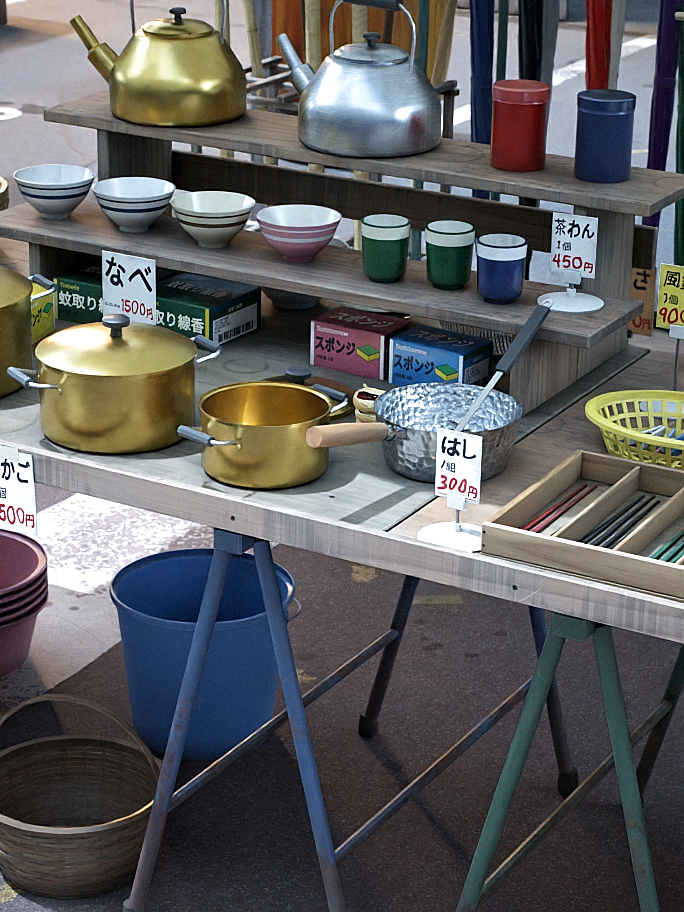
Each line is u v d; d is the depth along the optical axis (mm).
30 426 2893
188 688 2883
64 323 3285
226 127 3303
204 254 3160
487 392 2832
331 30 3218
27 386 2771
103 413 2780
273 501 2679
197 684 2883
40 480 2790
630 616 2435
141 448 2805
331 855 2858
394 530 2606
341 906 2875
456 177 3081
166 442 2822
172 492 2693
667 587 2441
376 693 3548
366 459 2811
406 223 3029
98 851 3080
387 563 2571
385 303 2995
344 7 6709
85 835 3056
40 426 2893
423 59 4741
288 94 5012
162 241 3216
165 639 3411
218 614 3660
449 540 2562
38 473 2788
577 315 2937
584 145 3042
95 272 3307
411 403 2854
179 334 2887
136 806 3281
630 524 2612
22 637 3742
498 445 2732
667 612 2411
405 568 2561
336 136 3140
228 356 3164
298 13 6756
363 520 2631
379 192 3355
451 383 2862
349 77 3136
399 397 2843
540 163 3104
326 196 3402
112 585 3523
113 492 2738
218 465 2715
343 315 3136
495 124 3091
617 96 3031
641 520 2635
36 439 2850
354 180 3371
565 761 3415
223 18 3305
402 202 3341
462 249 3002
